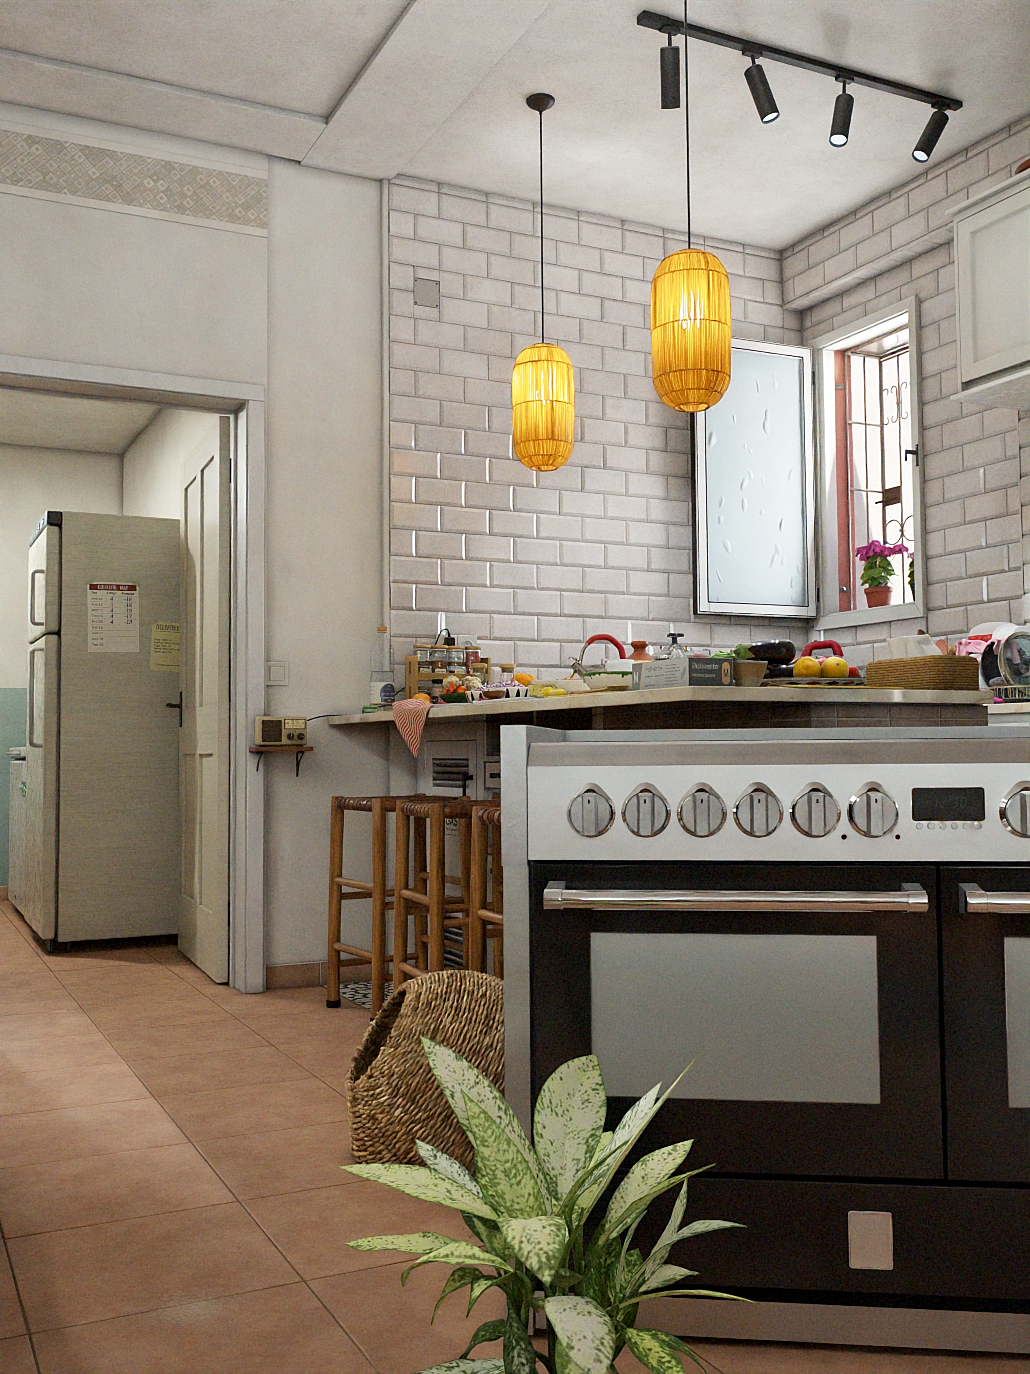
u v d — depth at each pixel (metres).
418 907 3.832
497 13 3.758
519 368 4.199
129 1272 2.067
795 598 5.465
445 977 2.648
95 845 5.418
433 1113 2.460
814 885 1.787
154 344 4.421
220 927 4.620
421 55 3.981
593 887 1.827
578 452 5.136
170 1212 2.339
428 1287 2.000
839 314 5.452
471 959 3.317
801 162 4.784
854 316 5.359
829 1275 1.757
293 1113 2.967
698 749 1.839
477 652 4.731
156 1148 2.712
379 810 3.943
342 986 4.562
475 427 4.945
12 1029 3.897
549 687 3.549
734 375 5.398
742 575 5.361
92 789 5.424
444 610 4.850
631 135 4.563
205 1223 2.279
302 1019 4.007
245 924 4.454
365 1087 2.529
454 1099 1.348
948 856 1.765
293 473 4.651
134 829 5.491
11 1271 2.079
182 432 6.223
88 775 5.420
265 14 3.795
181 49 3.980
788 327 5.640
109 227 4.375
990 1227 1.733
